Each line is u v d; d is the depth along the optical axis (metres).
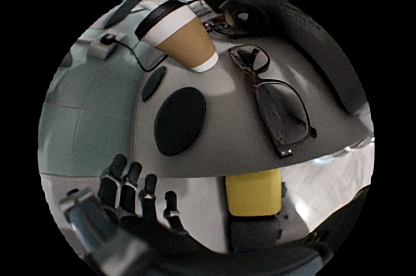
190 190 0.382
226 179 0.545
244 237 0.429
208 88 0.111
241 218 0.505
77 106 0.081
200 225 0.371
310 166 0.572
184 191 0.353
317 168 0.526
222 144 0.097
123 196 0.064
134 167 0.092
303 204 0.547
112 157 0.164
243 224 0.456
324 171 0.474
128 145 0.205
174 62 0.163
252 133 0.083
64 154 0.055
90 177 0.107
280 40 0.058
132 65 0.212
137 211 0.186
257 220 0.433
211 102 0.107
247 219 0.473
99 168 0.131
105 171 0.055
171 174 0.130
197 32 0.055
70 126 0.070
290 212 0.604
